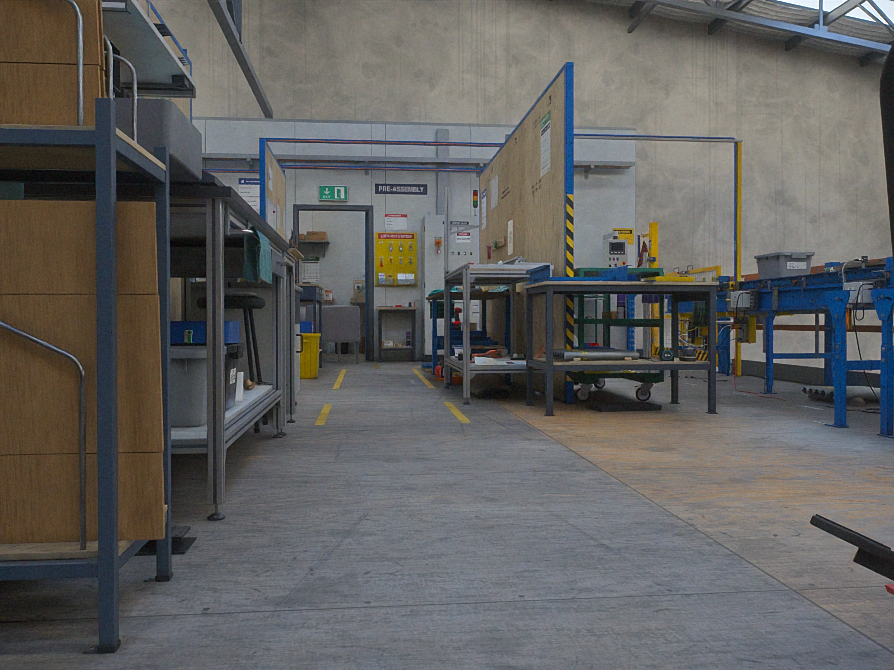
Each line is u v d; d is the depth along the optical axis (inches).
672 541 71.52
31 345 49.00
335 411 174.68
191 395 82.33
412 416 165.30
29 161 56.66
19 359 49.00
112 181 47.60
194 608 55.05
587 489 93.59
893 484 96.12
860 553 38.00
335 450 122.09
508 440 131.96
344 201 389.67
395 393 217.70
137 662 46.35
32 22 49.00
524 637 49.91
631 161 405.20
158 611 54.49
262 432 141.95
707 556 66.96
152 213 49.00
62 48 49.39
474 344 252.06
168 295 61.01
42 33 49.15
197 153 73.42
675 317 189.55
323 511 83.01
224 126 383.06
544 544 70.63
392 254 391.99
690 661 46.35
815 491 92.27
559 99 195.05
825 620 52.64
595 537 72.88
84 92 49.88
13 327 48.09
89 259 48.87
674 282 167.68
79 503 50.22
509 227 262.90
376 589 58.88
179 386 82.11
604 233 404.07
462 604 55.73
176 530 70.25
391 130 391.79
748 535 73.46
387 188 391.75
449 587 59.29
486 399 200.68
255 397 114.84
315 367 274.18
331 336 359.60
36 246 48.47
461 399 200.79
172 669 45.41
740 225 279.15
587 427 147.82
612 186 404.26
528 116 232.24
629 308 401.61
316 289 300.98
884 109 47.53
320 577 61.65
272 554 67.75
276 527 76.61
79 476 50.06
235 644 48.91
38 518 50.04
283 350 137.70
